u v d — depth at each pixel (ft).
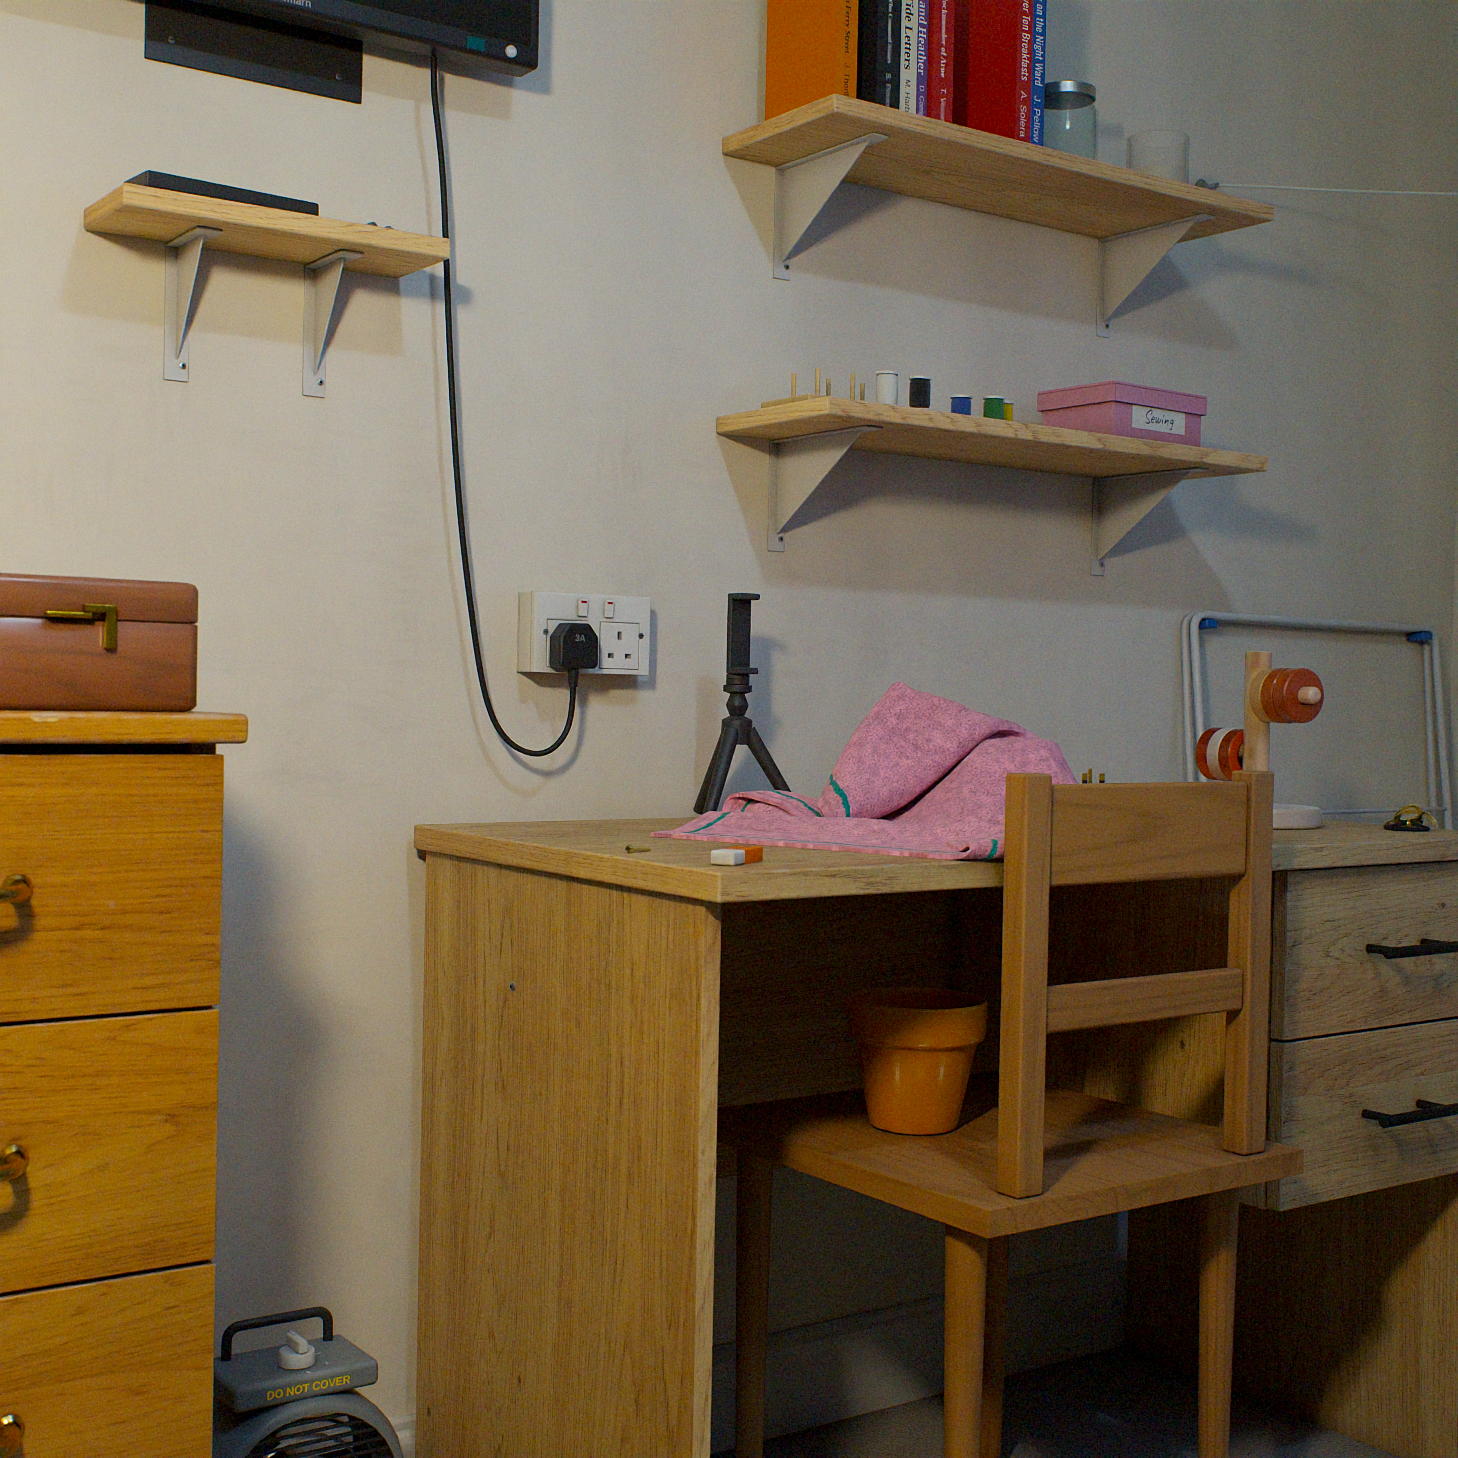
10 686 4.294
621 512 6.899
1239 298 8.841
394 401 6.367
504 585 6.626
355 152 6.264
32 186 5.667
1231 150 8.784
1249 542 8.924
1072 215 7.900
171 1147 4.469
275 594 6.140
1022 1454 7.233
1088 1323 8.350
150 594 4.486
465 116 6.495
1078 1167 5.768
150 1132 4.439
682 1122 5.103
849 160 6.948
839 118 6.635
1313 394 9.172
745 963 7.084
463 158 6.494
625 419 6.899
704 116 7.068
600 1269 5.440
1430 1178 7.180
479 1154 6.046
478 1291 6.044
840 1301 7.588
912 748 6.443
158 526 5.912
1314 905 6.413
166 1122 4.460
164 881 4.444
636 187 6.902
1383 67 9.427
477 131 6.523
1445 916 6.849
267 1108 6.166
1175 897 6.719
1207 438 8.735
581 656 6.567
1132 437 7.661
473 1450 6.063
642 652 6.816
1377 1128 6.646
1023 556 8.075
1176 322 8.595
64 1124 4.323
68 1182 4.331
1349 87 9.275
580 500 6.797
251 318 6.071
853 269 7.499
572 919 5.585
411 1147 6.470
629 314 6.898
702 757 7.133
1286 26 8.990
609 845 5.686
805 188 7.164
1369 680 9.480
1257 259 8.909
